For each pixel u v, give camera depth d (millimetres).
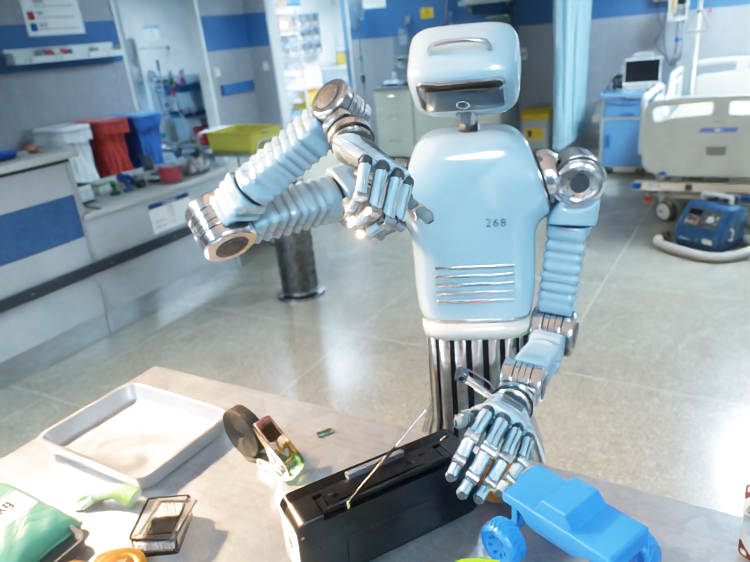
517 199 1174
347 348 3498
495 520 940
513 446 840
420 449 1016
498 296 1260
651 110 4543
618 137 6277
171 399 1399
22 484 1226
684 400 2799
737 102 5615
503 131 1188
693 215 4335
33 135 6300
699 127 4439
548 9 6834
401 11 7623
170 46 9544
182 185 4245
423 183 1187
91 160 6512
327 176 1191
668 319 3495
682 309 3590
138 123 6881
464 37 1051
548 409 2815
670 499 1040
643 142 4649
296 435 1283
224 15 8426
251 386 3216
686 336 3309
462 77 1075
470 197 1187
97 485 1144
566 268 1245
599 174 1171
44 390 3377
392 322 3748
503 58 1060
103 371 3509
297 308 4055
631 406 2788
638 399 2832
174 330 3914
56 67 6570
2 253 3322
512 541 912
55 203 3532
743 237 4385
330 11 11716
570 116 6406
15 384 3467
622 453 2510
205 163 4524
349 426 1295
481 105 1128
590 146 7115
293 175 1006
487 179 1171
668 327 3412
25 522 1047
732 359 3073
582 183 1175
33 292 3459
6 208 3314
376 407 2942
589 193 1181
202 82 8378
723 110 4337
